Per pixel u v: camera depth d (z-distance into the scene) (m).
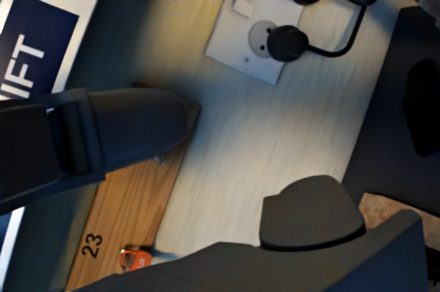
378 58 0.510
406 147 0.438
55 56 0.188
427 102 0.409
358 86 0.504
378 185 0.457
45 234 0.396
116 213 0.405
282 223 0.060
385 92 0.491
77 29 0.190
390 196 0.437
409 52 0.474
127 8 0.393
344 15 0.483
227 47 0.425
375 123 0.491
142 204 0.413
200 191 0.449
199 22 0.421
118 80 0.401
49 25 0.184
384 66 0.505
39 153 0.098
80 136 0.115
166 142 0.129
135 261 0.400
